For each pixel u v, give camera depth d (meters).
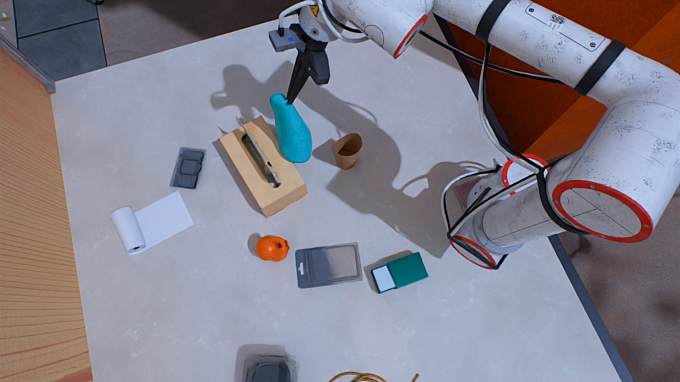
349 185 1.159
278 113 0.953
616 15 0.922
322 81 0.767
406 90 1.254
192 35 2.159
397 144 1.199
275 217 1.131
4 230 0.874
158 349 1.026
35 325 0.872
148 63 1.284
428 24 1.330
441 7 0.657
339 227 1.122
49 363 0.877
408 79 1.266
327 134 1.209
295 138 0.997
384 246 1.106
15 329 0.815
